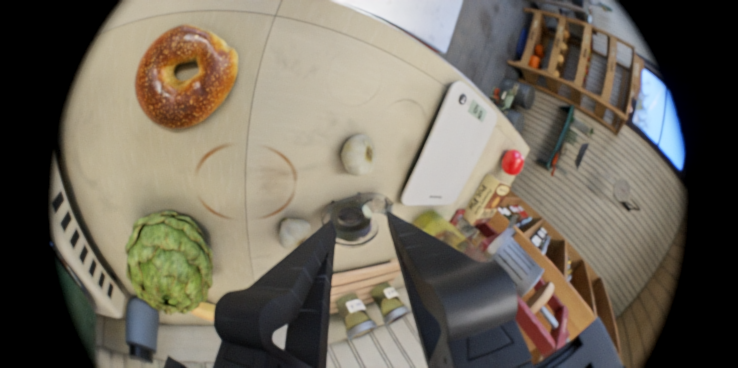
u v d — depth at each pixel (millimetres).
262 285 59
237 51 110
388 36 162
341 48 154
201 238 167
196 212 176
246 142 169
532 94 1275
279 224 252
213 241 210
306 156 214
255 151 180
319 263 82
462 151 314
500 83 1478
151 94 68
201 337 273
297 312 57
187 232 143
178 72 88
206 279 156
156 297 103
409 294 77
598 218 962
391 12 250
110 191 82
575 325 327
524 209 1249
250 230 233
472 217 484
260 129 169
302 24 122
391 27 156
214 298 270
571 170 1230
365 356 424
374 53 170
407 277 81
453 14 283
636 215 536
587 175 1068
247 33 104
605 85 512
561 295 414
